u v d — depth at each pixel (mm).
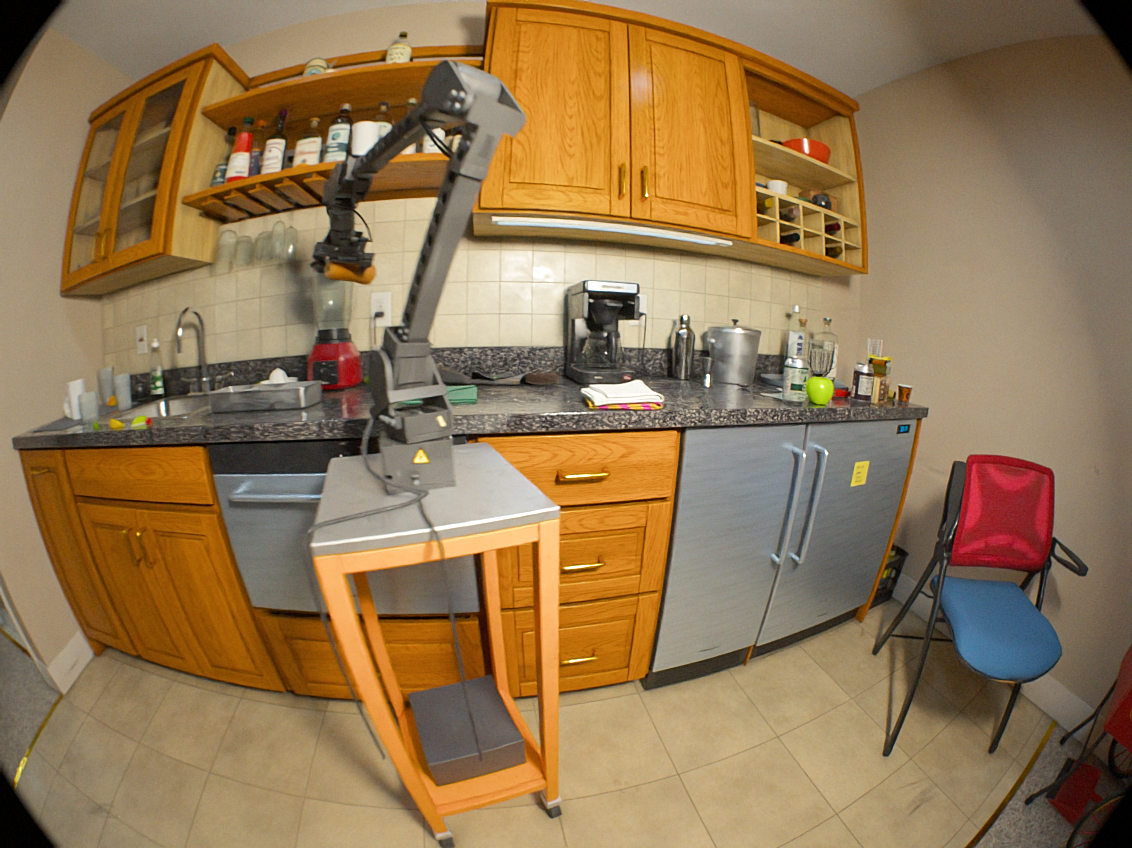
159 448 623
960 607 687
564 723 998
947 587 797
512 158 918
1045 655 401
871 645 1160
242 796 509
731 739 896
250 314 1110
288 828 482
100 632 629
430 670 902
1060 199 480
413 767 487
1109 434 452
